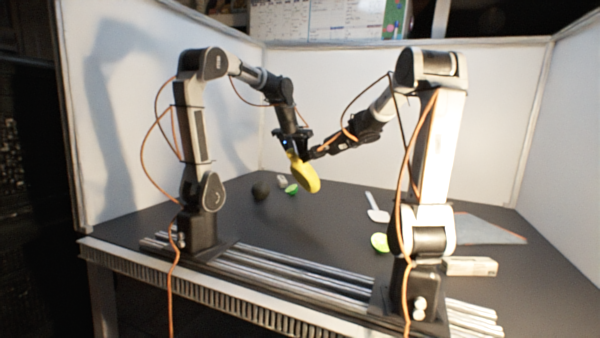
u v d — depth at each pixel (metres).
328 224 0.917
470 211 1.134
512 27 3.004
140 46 0.864
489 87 1.173
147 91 0.908
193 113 0.577
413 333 0.473
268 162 1.633
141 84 0.885
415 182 0.463
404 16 1.319
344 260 0.701
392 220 0.494
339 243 0.790
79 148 0.727
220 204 0.653
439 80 0.439
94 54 0.747
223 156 1.326
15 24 2.196
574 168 0.813
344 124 1.428
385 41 1.271
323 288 0.574
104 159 0.811
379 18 1.360
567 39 0.969
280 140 0.903
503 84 1.154
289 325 0.519
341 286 0.562
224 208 1.001
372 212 1.031
